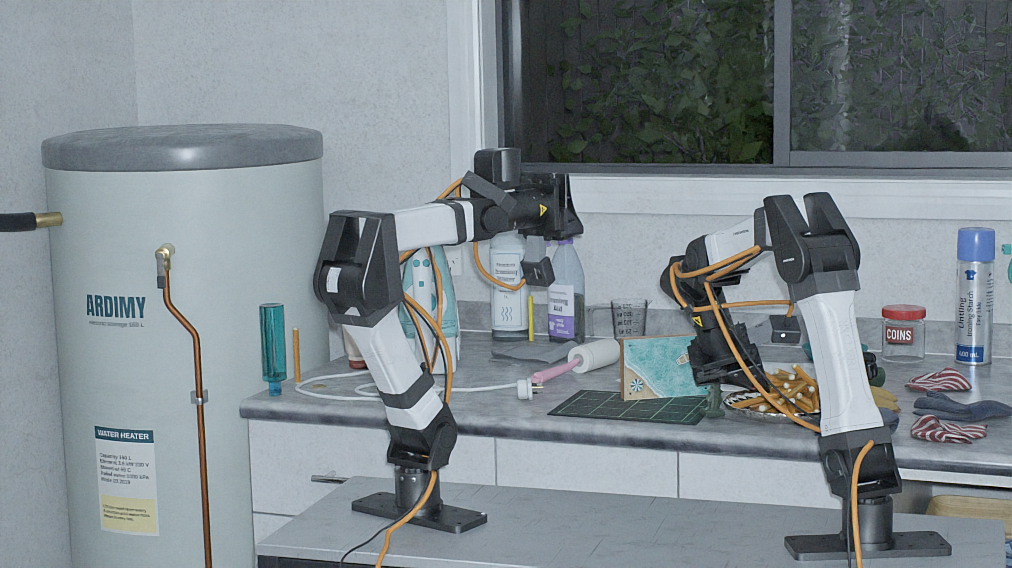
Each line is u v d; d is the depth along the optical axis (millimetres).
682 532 2019
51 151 2788
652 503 2148
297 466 2552
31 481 3053
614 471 2350
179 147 2689
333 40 3154
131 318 2743
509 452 2408
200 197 2713
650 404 2445
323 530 2061
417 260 2685
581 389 2561
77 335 2811
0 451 2962
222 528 2812
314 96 3190
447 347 2062
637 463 2334
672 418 2352
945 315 2799
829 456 1928
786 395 2307
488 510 2133
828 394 1943
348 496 2214
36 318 3049
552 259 3056
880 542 1905
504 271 2974
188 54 3282
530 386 2489
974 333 2682
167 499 2790
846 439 1901
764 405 2337
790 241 1955
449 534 2032
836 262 1955
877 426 1925
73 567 2971
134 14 3314
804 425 2076
